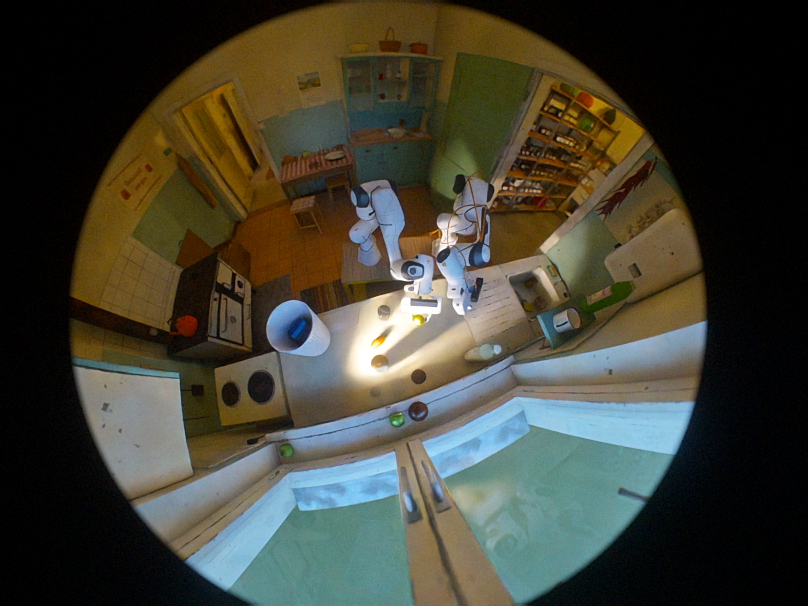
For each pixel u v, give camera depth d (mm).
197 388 996
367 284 1775
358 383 889
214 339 1141
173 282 1132
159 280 992
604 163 1475
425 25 649
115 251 542
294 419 814
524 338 967
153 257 923
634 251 351
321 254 2212
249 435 755
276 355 926
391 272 841
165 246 1068
